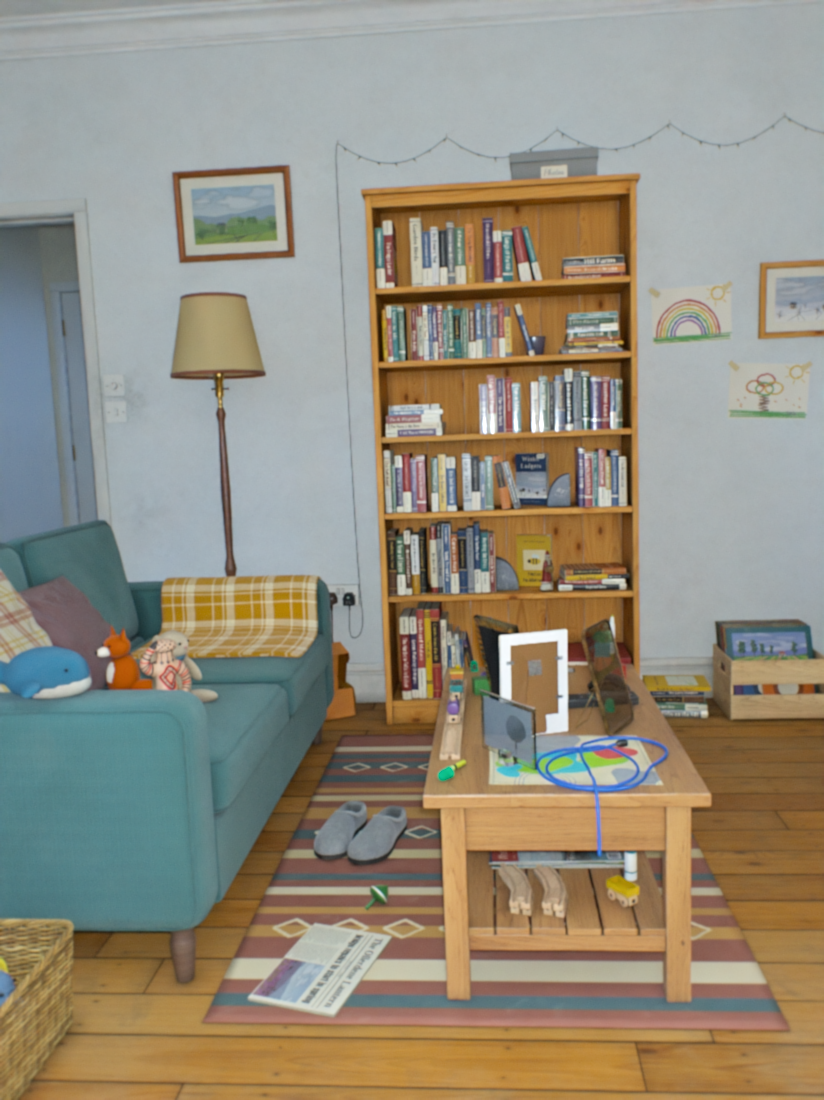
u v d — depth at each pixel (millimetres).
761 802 2708
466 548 3502
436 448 3703
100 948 2056
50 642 2333
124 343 3776
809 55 3450
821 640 3718
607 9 3461
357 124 3601
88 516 5639
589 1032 1708
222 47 3602
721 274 3571
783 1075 1577
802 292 3544
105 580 3042
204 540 3855
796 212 3523
